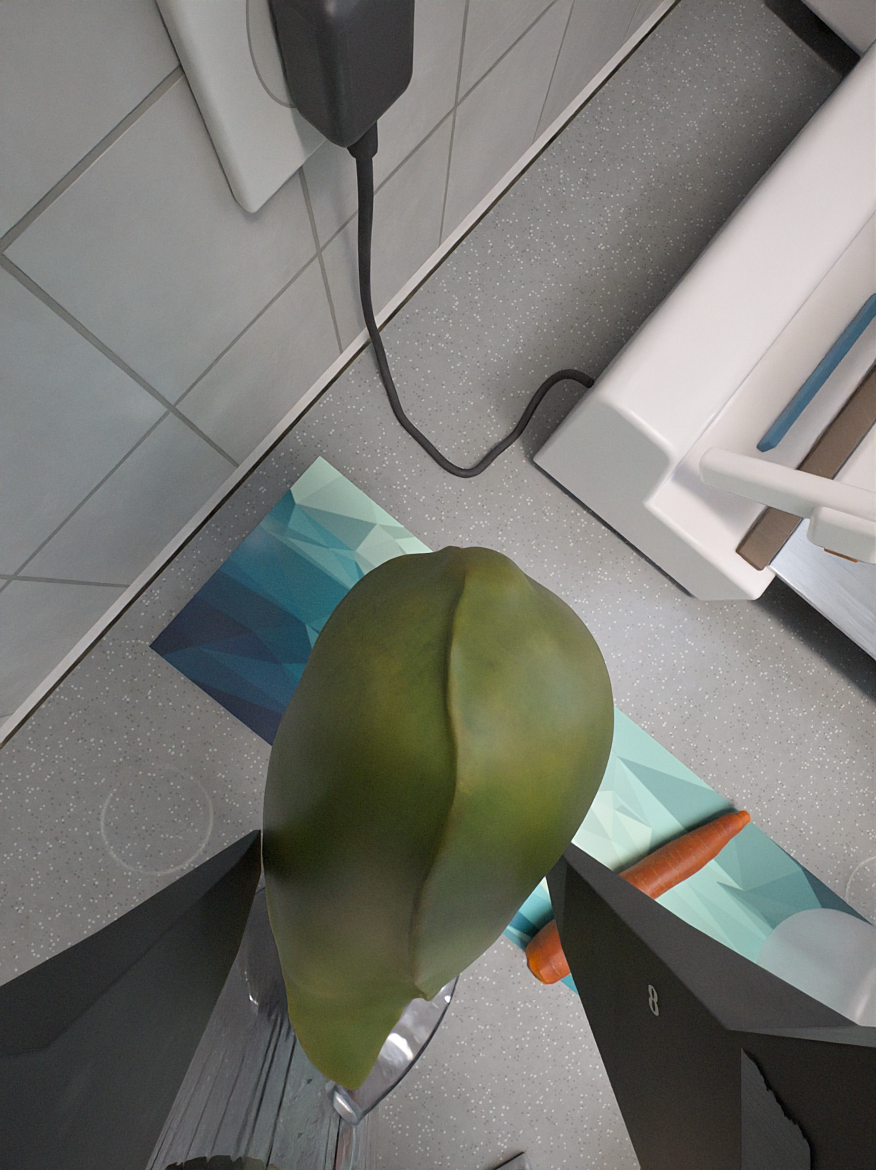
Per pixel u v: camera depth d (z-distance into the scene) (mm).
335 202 221
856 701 359
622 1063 79
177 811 315
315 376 321
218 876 90
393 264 303
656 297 358
